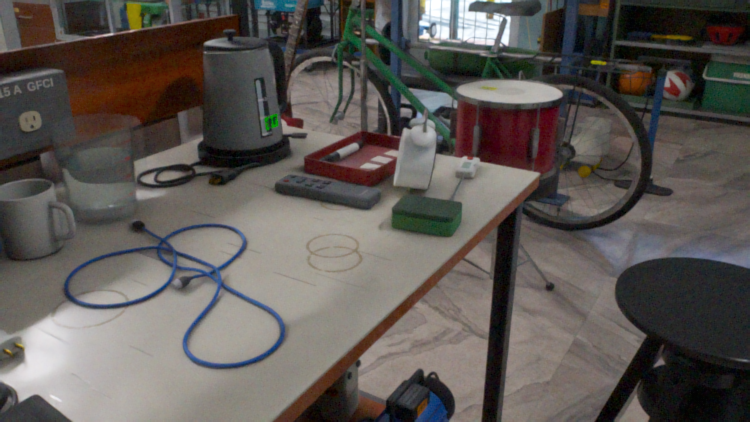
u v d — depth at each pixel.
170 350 0.696
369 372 1.855
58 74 0.994
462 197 1.087
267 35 6.810
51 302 0.785
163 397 0.626
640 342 1.983
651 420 0.986
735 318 0.930
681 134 3.966
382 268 0.863
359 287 0.817
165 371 0.663
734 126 4.128
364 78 2.203
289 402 0.620
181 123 1.450
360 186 1.083
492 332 1.308
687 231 2.704
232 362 0.677
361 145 1.301
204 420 0.597
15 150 0.961
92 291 0.808
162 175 1.186
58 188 1.206
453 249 0.913
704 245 2.584
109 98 1.154
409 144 1.056
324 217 1.013
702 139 3.874
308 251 0.908
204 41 1.317
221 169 1.214
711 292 0.997
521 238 2.647
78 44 1.079
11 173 1.150
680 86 4.248
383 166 1.146
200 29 1.301
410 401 1.300
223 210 1.039
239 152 1.216
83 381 0.648
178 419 0.598
